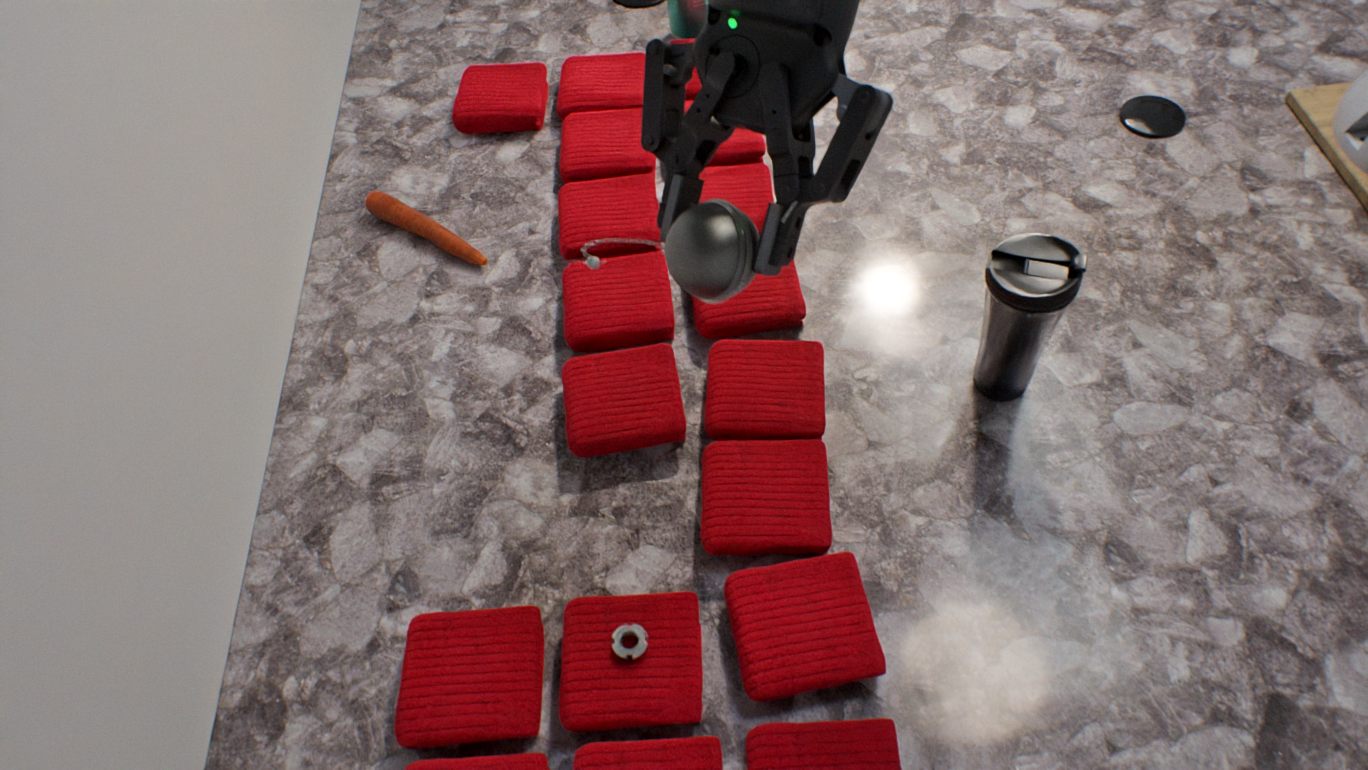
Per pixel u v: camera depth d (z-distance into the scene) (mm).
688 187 505
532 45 1196
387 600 763
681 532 778
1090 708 670
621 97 1067
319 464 846
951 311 891
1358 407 795
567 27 1213
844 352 872
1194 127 1011
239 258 849
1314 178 953
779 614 692
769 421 796
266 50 964
